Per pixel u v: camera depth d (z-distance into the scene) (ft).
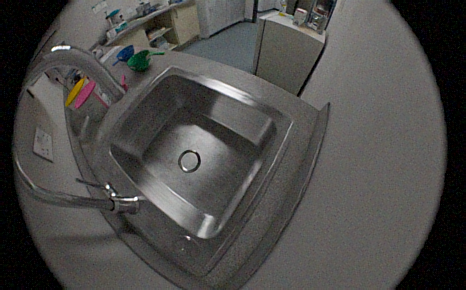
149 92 1.312
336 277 0.175
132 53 1.522
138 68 1.319
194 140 1.709
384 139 0.273
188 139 1.714
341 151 0.584
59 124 0.805
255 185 0.979
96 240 0.423
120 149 1.259
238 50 5.994
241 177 1.556
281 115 1.176
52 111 0.683
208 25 5.534
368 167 0.329
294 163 1.038
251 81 1.327
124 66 1.573
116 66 1.616
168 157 1.635
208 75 1.362
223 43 6.281
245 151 1.659
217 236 0.854
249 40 6.446
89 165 1.016
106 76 0.319
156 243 0.808
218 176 1.561
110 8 1.723
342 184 0.455
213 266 0.762
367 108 0.434
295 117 1.182
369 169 0.319
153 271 0.571
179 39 5.264
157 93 1.426
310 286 0.229
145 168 1.578
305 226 0.545
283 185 0.982
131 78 1.429
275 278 0.422
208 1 4.127
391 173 0.197
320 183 0.655
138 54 1.359
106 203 0.586
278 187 0.978
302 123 1.162
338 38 1.284
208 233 0.934
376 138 0.325
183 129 1.762
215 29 6.220
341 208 0.381
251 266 0.656
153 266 0.596
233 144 1.689
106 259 0.363
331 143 0.745
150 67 1.478
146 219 0.875
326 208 0.478
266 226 0.881
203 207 1.441
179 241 0.811
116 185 0.956
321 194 0.585
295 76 3.719
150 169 1.580
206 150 1.665
